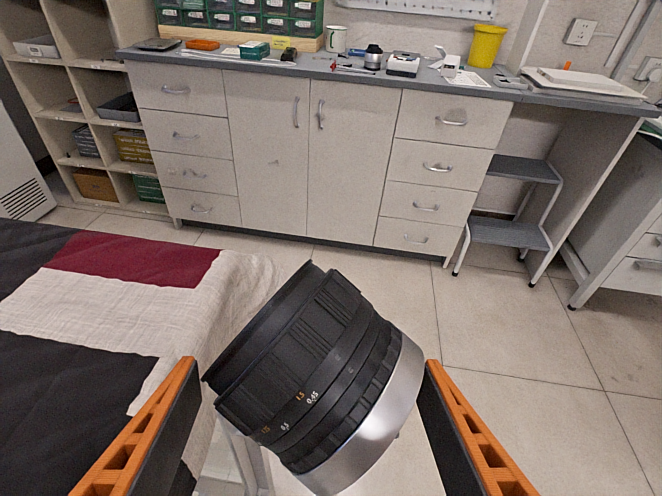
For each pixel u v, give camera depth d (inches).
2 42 54.53
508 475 3.07
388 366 4.03
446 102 45.78
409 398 3.90
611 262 51.52
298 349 3.72
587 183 52.88
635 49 51.91
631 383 49.12
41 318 9.72
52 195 70.90
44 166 81.74
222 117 52.12
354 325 4.09
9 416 7.64
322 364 3.73
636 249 49.52
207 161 57.34
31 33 58.98
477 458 3.21
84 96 59.21
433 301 59.11
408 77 45.53
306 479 3.96
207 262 11.71
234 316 13.09
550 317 57.97
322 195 58.37
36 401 7.94
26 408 7.80
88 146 68.23
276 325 3.85
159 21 54.28
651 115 42.23
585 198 52.87
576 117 58.08
